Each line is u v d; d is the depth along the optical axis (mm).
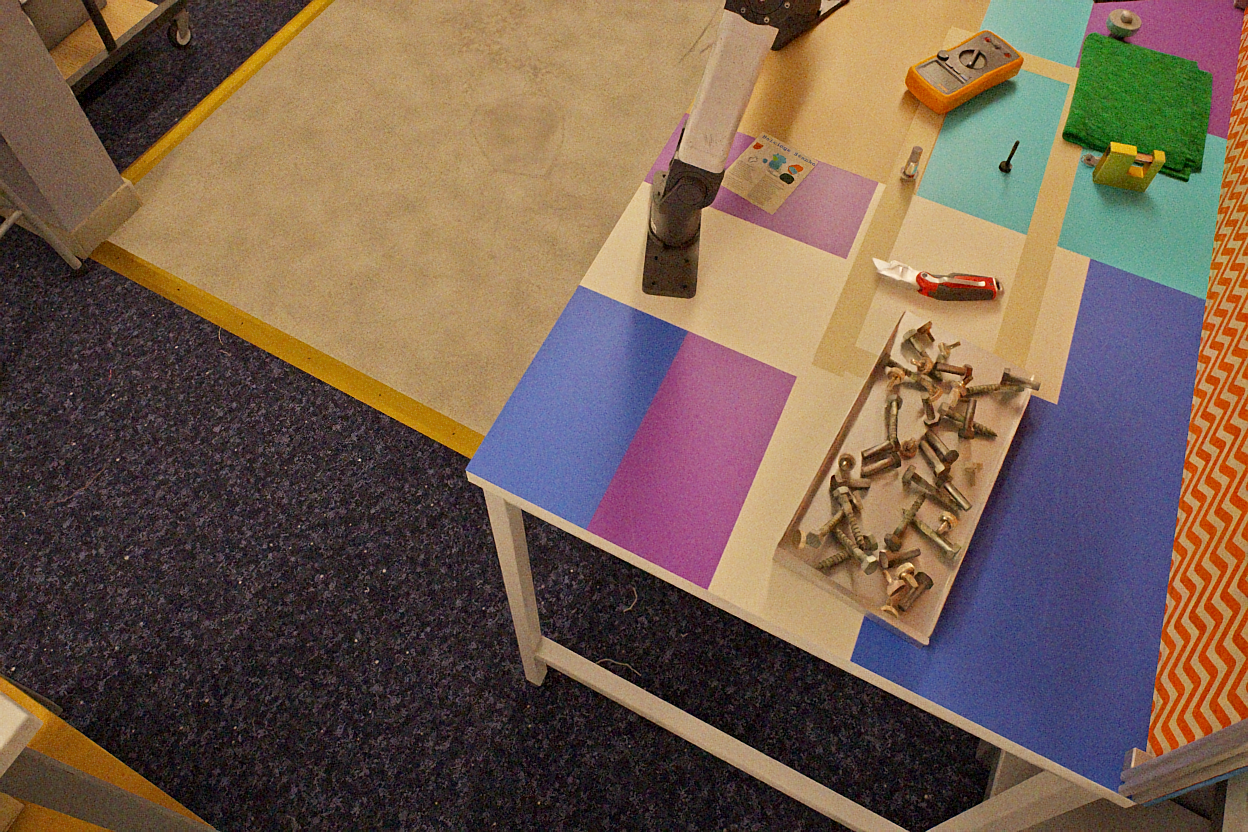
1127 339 1084
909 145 1257
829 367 1055
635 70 2566
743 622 1713
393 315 2088
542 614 1715
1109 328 1092
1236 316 1008
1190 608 853
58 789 899
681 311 1096
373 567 1760
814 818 1533
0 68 1811
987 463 989
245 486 1848
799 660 1676
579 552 1783
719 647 1687
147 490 1840
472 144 2395
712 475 977
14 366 1996
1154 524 954
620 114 2466
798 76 1332
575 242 2216
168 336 2046
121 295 2106
